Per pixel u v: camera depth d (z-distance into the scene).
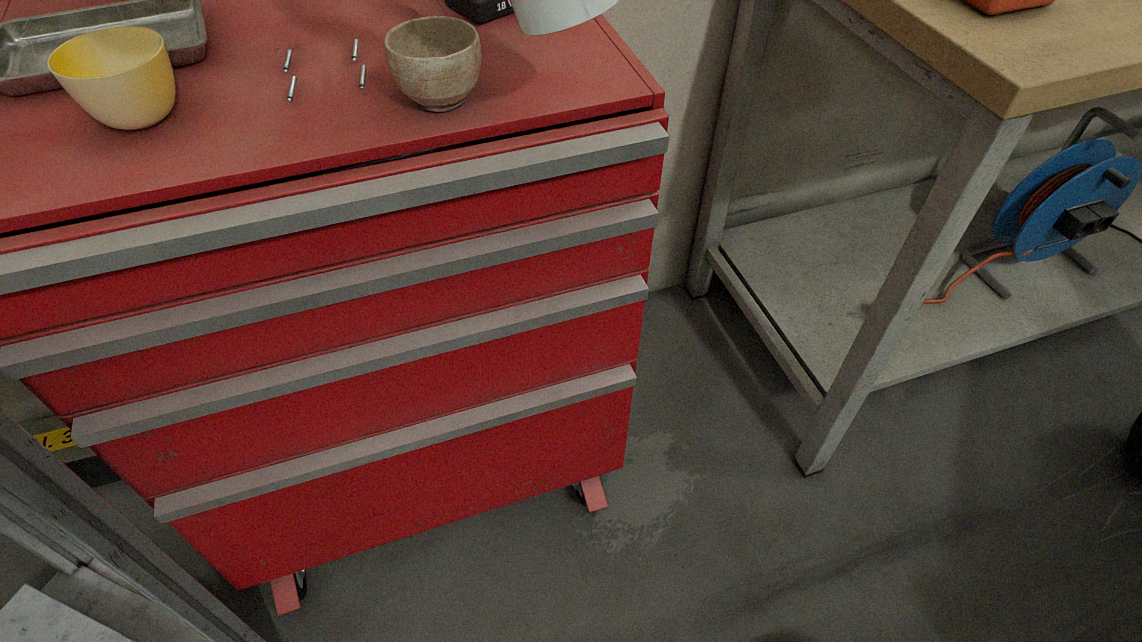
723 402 1.517
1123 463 1.420
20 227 0.571
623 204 0.759
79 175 0.599
